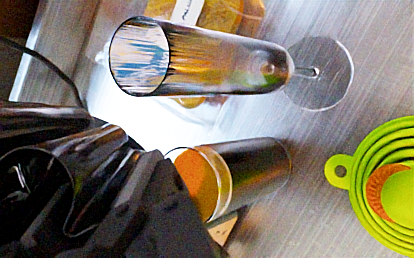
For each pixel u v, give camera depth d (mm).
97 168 191
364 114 422
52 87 600
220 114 501
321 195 448
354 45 424
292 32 454
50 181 263
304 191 456
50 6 533
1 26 565
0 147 178
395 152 387
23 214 246
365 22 417
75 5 559
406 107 404
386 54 410
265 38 469
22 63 559
